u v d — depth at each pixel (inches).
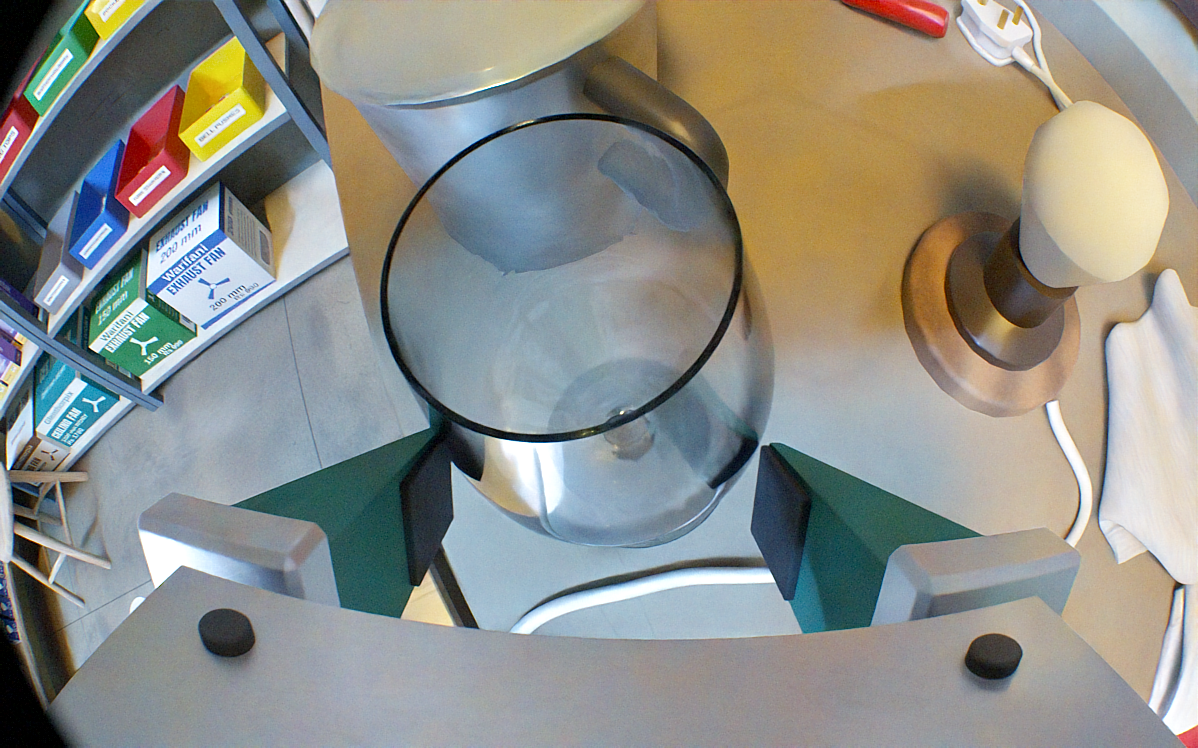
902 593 2.59
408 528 4.04
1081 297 9.14
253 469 44.72
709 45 11.58
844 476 4.44
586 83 6.42
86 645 38.63
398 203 10.86
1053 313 8.03
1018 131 10.45
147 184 29.02
